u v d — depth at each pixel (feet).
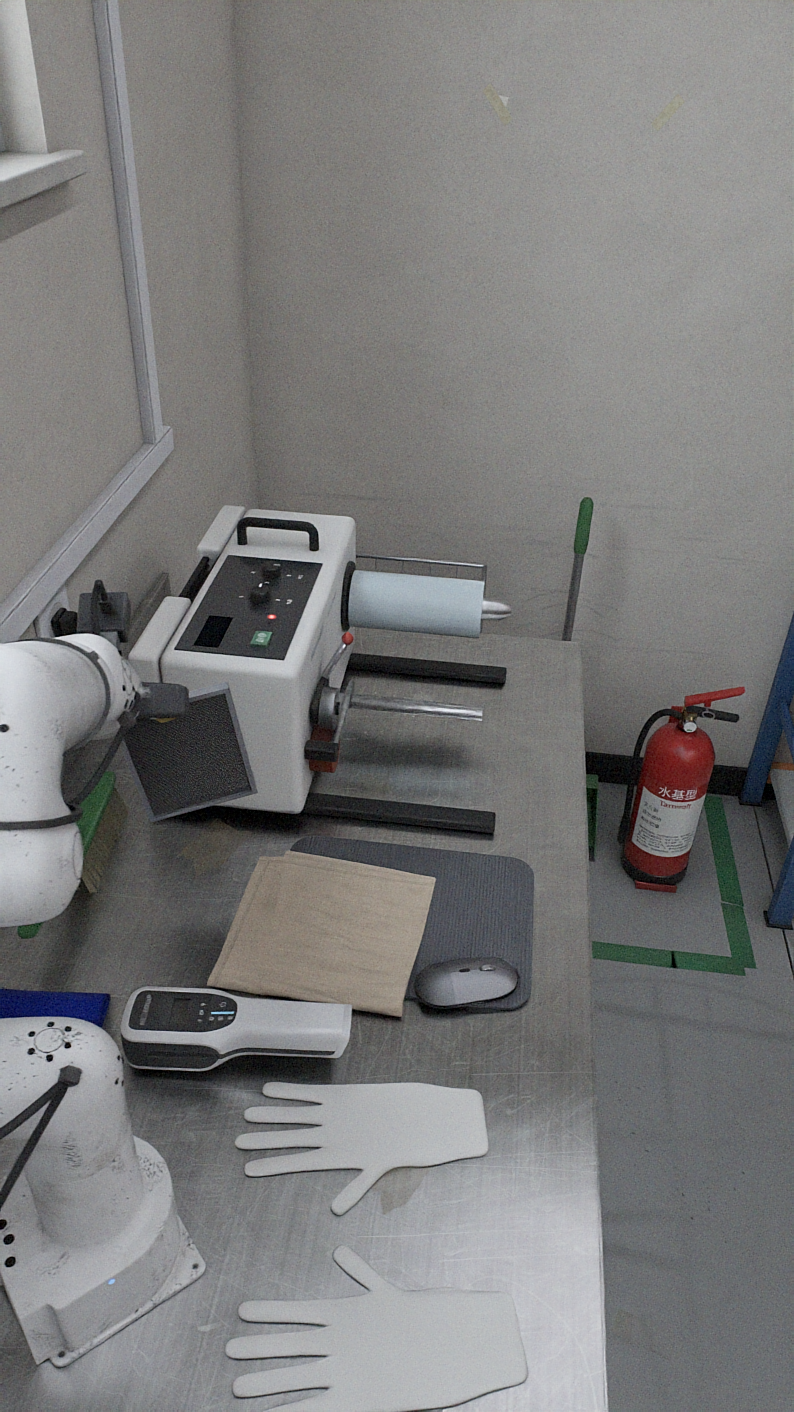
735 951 7.189
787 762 8.345
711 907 7.527
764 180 6.000
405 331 6.761
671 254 6.290
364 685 5.093
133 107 4.577
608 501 7.258
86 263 4.252
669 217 6.175
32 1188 2.454
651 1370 5.003
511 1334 2.662
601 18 5.654
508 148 6.074
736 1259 5.451
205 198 5.699
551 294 6.512
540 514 7.380
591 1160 3.079
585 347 6.672
